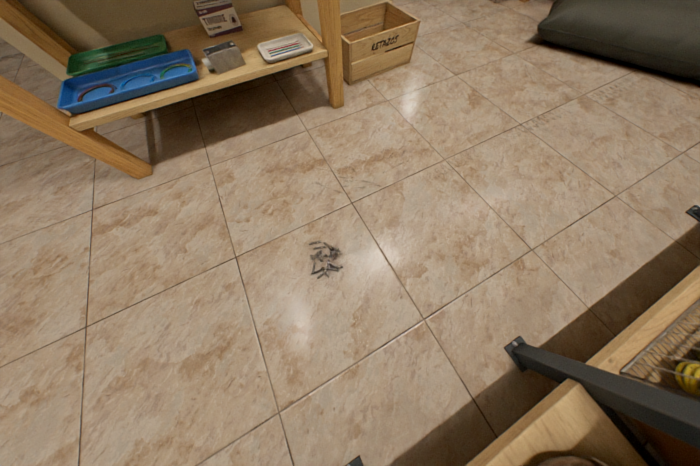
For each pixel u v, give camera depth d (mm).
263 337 427
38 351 423
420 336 423
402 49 797
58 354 420
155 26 614
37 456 353
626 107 725
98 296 470
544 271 477
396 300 455
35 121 408
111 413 377
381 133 688
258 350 417
